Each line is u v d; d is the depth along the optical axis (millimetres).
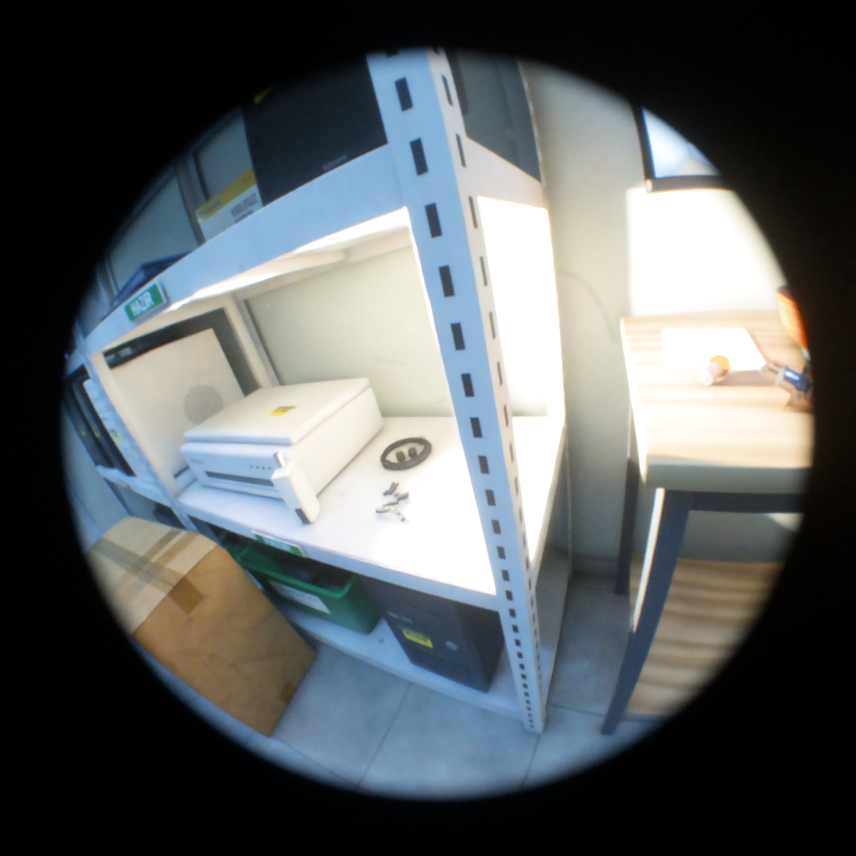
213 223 705
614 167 459
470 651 537
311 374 981
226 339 1068
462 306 220
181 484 842
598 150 455
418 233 206
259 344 982
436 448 704
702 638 555
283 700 752
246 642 684
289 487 533
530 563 375
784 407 228
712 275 476
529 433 671
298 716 734
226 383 1035
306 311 864
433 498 562
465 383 250
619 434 687
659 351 394
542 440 639
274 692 732
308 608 867
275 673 745
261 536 593
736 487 207
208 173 755
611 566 871
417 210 199
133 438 678
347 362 897
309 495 579
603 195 487
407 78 158
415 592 502
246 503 684
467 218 196
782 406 238
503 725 644
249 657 684
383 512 534
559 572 851
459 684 663
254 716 662
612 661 703
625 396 642
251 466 629
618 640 741
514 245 585
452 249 203
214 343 994
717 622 570
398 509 558
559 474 781
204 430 733
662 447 239
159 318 743
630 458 638
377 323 793
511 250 592
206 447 694
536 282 587
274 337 965
